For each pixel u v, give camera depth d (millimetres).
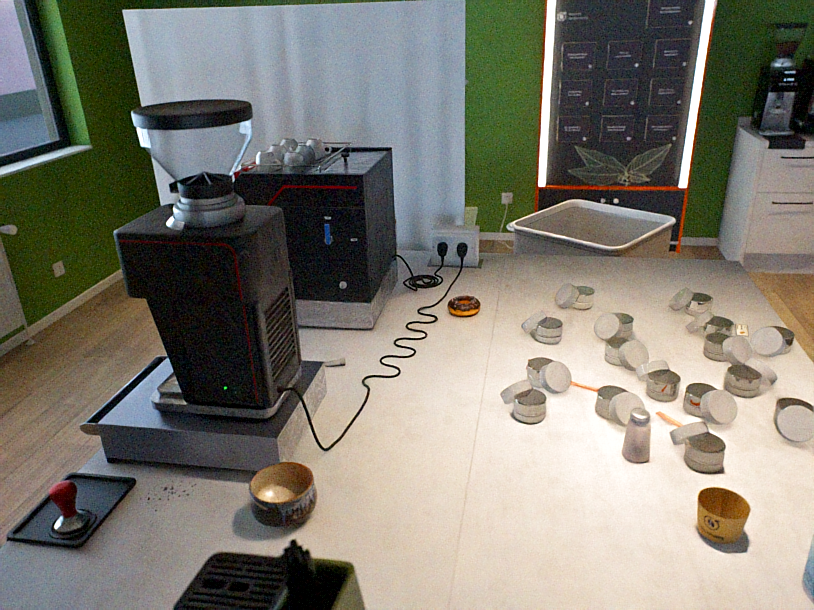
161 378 1587
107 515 1311
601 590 1111
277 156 2015
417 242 2727
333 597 907
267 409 1396
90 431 1447
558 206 3917
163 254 1281
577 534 1227
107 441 1440
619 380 1709
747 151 4543
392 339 1959
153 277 1306
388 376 1754
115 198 4887
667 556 1174
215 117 1182
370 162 1985
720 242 5079
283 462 1326
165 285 1309
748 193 4471
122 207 4973
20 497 2763
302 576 845
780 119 4473
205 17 2497
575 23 4588
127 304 4532
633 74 4650
